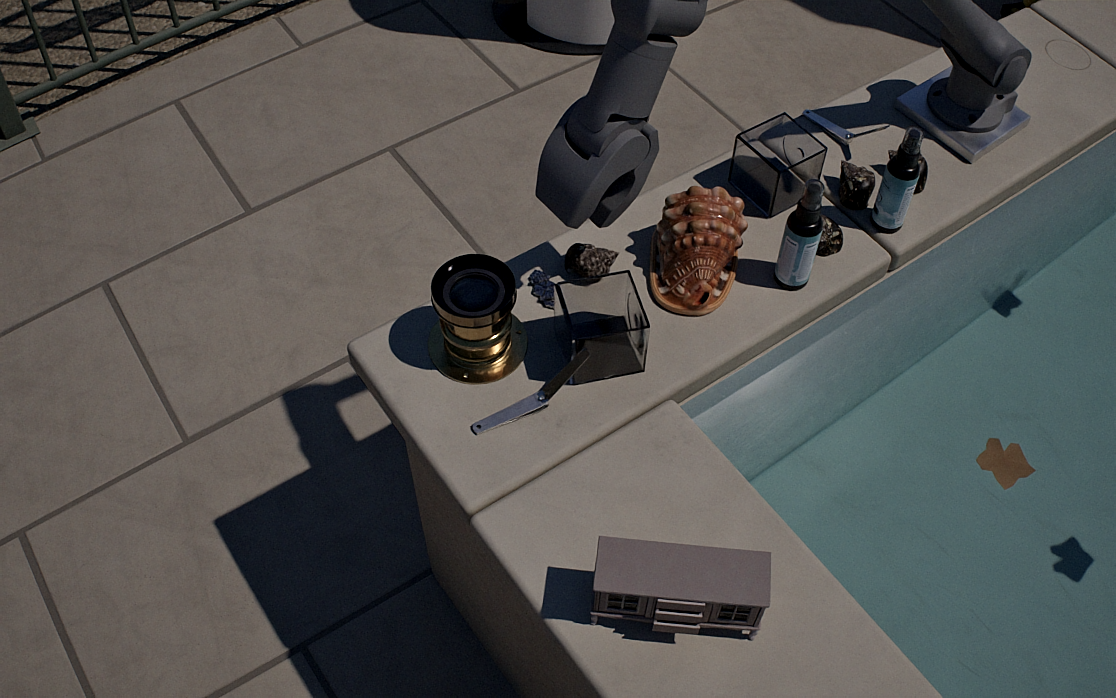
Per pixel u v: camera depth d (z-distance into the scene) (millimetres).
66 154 2090
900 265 1263
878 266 1227
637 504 1031
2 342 1790
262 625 1486
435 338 1146
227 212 1986
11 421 1688
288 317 1831
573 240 1239
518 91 2203
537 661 1212
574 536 1009
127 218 1976
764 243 1240
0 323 1816
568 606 965
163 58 2281
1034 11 1568
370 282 1881
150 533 1571
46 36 2347
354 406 1722
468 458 1060
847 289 1212
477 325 1055
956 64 1316
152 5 2411
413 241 1942
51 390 1729
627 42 994
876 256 1231
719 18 2372
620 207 1110
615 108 1029
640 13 965
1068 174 1436
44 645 1451
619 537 1009
